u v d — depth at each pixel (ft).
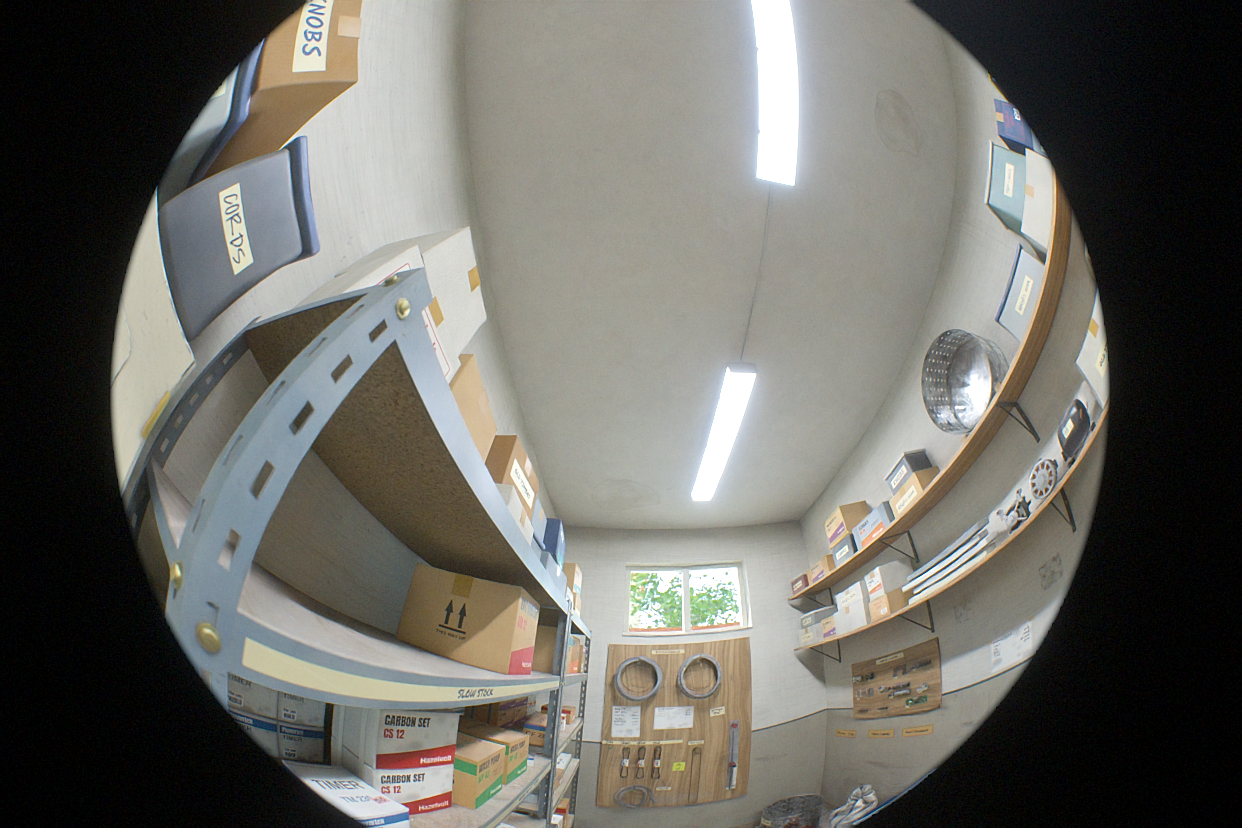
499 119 2.875
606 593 7.869
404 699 0.500
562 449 7.012
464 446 1.211
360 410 1.151
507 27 1.844
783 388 5.518
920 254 3.290
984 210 1.669
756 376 5.388
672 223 3.827
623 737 4.474
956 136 1.429
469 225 3.613
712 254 4.062
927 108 1.416
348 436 1.303
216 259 0.318
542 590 2.753
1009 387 1.626
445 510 1.687
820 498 7.979
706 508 8.459
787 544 8.499
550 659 3.037
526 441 6.599
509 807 0.593
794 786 2.061
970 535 2.023
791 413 5.921
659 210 3.722
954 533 2.759
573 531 9.425
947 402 3.327
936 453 3.673
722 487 7.724
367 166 1.599
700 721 4.661
